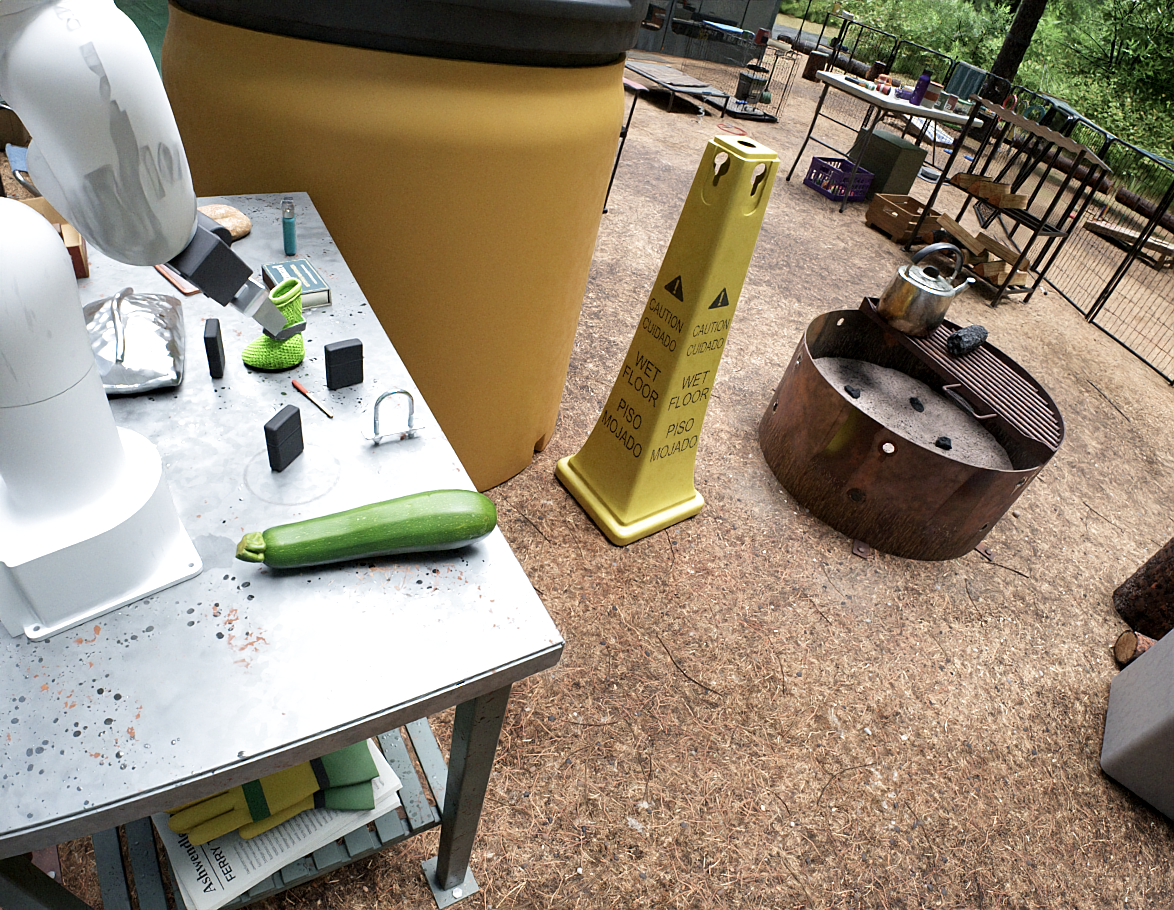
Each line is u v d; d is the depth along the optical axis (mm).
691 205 1239
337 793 803
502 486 1702
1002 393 1858
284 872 749
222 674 435
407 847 1037
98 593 433
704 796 1206
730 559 1677
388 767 855
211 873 710
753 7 7875
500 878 1032
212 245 477
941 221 3779
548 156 1143
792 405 1890
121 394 610
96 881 879
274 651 456
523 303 1336
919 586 1746
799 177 4646
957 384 1847
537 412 1642
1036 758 1400
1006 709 1490
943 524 1724
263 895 735
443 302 1228
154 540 455
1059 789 1347
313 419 641
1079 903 1150
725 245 1227
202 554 501
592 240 1468
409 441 646
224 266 498
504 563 558
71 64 284
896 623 1629
